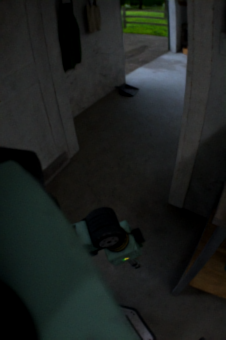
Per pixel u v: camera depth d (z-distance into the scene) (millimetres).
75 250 123
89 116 2596
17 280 109
